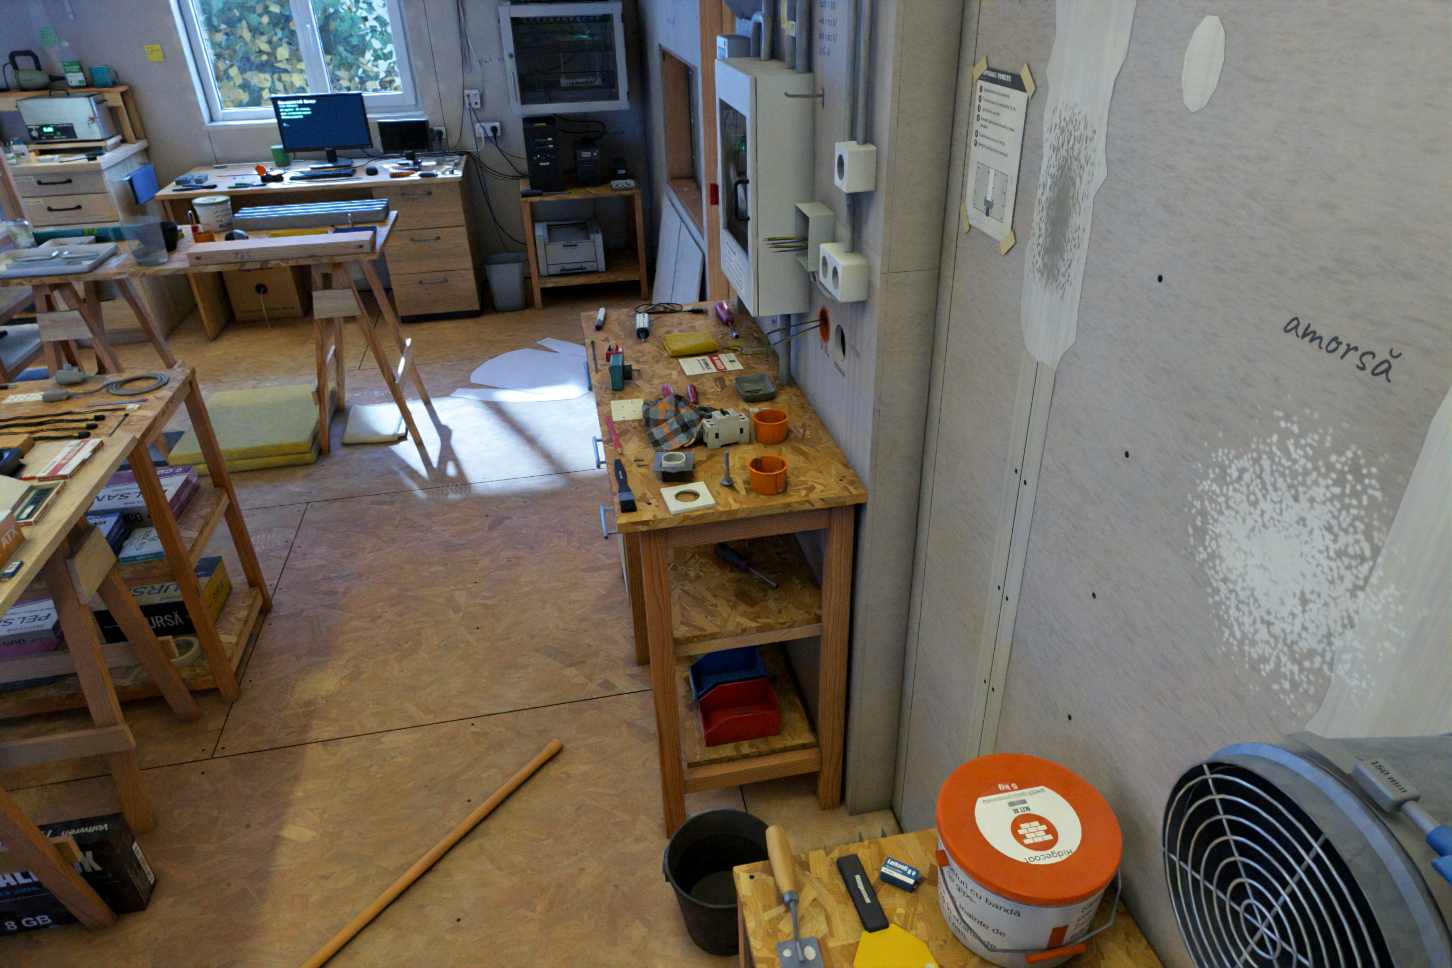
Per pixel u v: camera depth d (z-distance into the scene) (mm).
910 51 1311
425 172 4561
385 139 4818
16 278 3067
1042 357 1198
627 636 2655
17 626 2478
